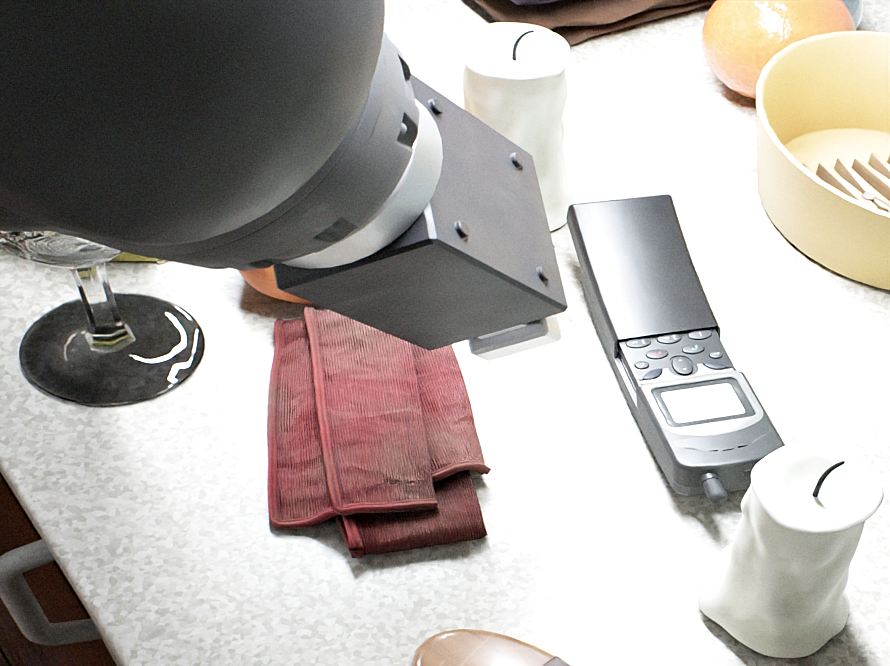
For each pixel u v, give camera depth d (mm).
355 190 421
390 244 470
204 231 340
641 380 701
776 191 773
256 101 315
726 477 669
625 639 642
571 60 864
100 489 653
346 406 672
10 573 1049
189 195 322
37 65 274
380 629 630
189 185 319
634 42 881
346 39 333
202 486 660
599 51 872
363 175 419
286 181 347
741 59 817
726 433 678
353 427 665
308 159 348
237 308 723
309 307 704
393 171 430
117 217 316
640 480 693
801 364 748
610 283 726
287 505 655
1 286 712
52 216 311
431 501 650
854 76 825
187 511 652
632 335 713
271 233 414
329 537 653
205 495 658
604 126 834
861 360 755
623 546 670
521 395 714
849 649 654
